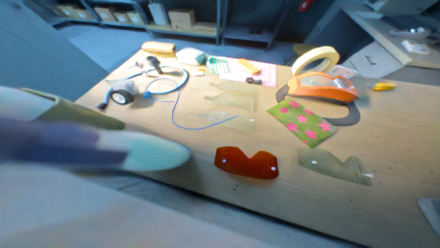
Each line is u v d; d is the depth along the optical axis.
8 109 0.134
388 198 0.205
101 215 0.079
